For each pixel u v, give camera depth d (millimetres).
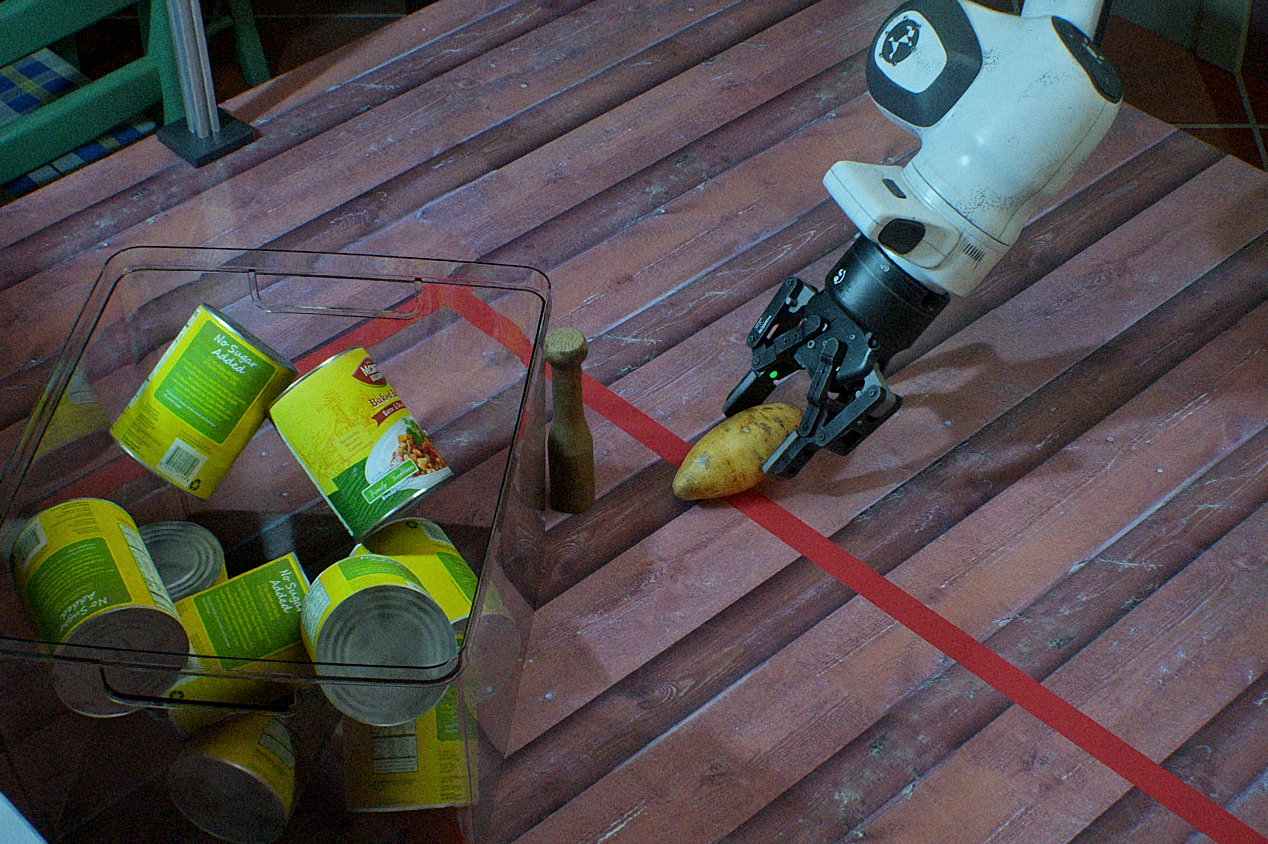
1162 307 1735
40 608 1245
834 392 1556
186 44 1857
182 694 1292
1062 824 1364
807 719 1432
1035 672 1457
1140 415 1642
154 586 1251
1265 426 1629
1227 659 1461
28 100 2440
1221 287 1752
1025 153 1459
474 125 1943
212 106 1907
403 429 1430
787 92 1970
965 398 1660
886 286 1505
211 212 1857
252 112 1967
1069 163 1472
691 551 1548
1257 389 1660
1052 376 1677
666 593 1518
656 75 1995
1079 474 1596
